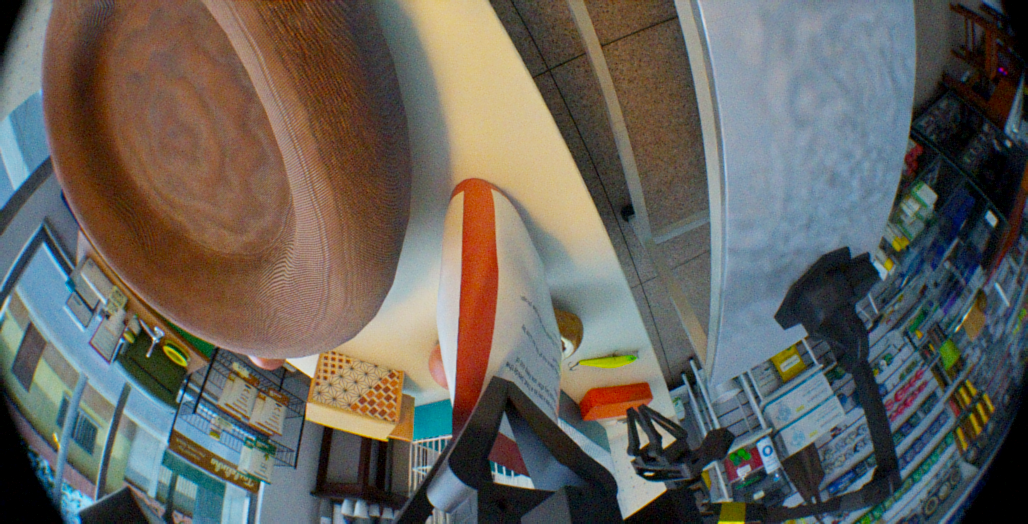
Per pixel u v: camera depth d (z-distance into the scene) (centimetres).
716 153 33.3
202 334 21.7
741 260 41.1
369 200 17.0
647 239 105.7
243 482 93.3
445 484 7.1
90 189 13.3
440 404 49.0
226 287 23.1
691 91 98.2
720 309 48.6
